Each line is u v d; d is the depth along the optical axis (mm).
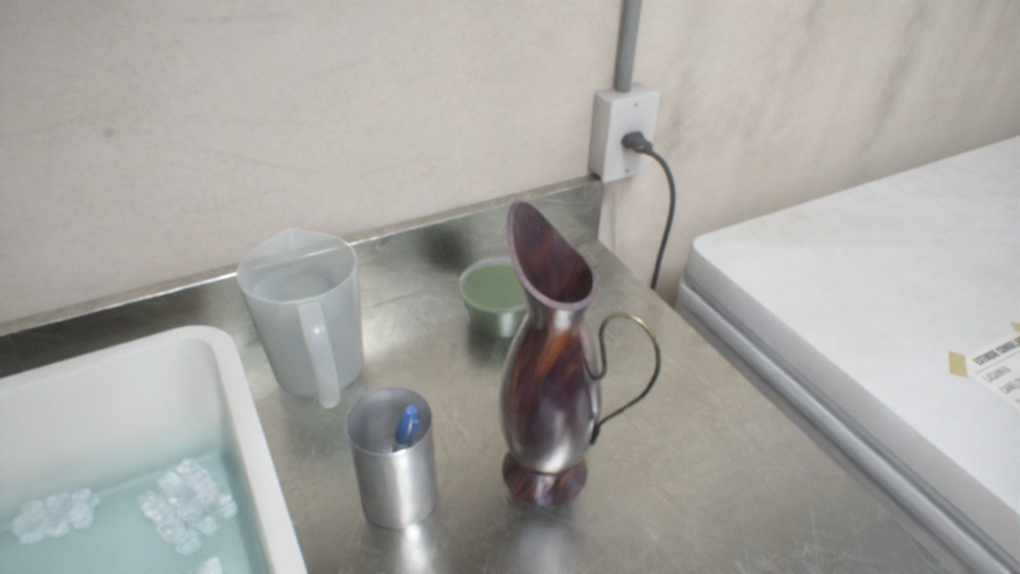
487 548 611
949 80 1250
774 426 728
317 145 752
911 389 763
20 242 666
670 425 726
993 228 1025
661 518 638
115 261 720
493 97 822
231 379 538
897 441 743
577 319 526
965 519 692
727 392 765
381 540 616
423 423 627
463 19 748
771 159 1138
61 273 701
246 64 670
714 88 984
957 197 1095
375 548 609
